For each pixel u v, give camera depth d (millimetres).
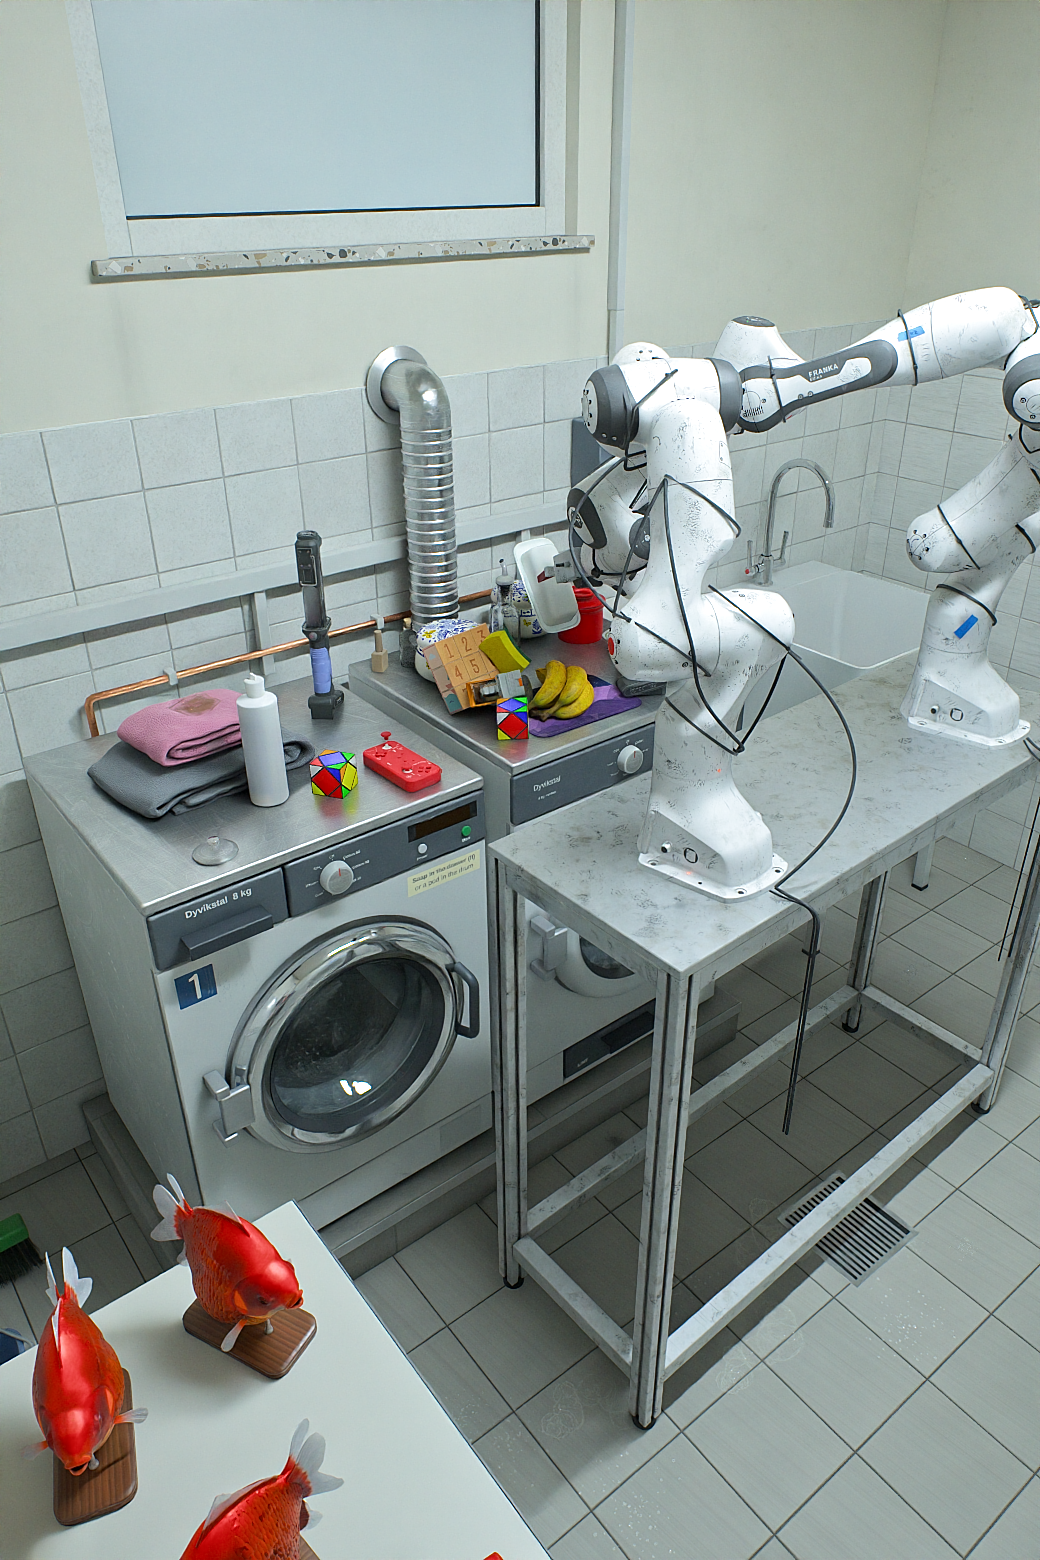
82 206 1725
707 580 2983
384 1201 2123
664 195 2413
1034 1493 1761
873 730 1943
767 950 2985
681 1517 1733
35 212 1689
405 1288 2091
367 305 2082
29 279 1718
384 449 2215
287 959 1756
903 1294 2073
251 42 1846
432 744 2098
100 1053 2243
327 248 1984
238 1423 972
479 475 2383
